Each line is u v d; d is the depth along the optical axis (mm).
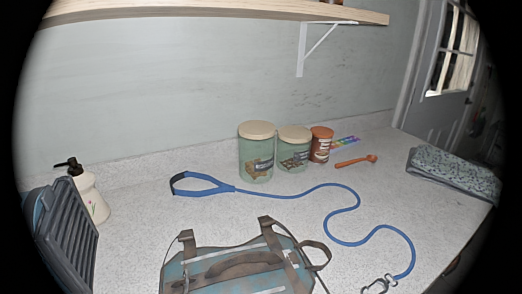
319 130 728
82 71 464
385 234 481
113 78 502
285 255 383
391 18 818
